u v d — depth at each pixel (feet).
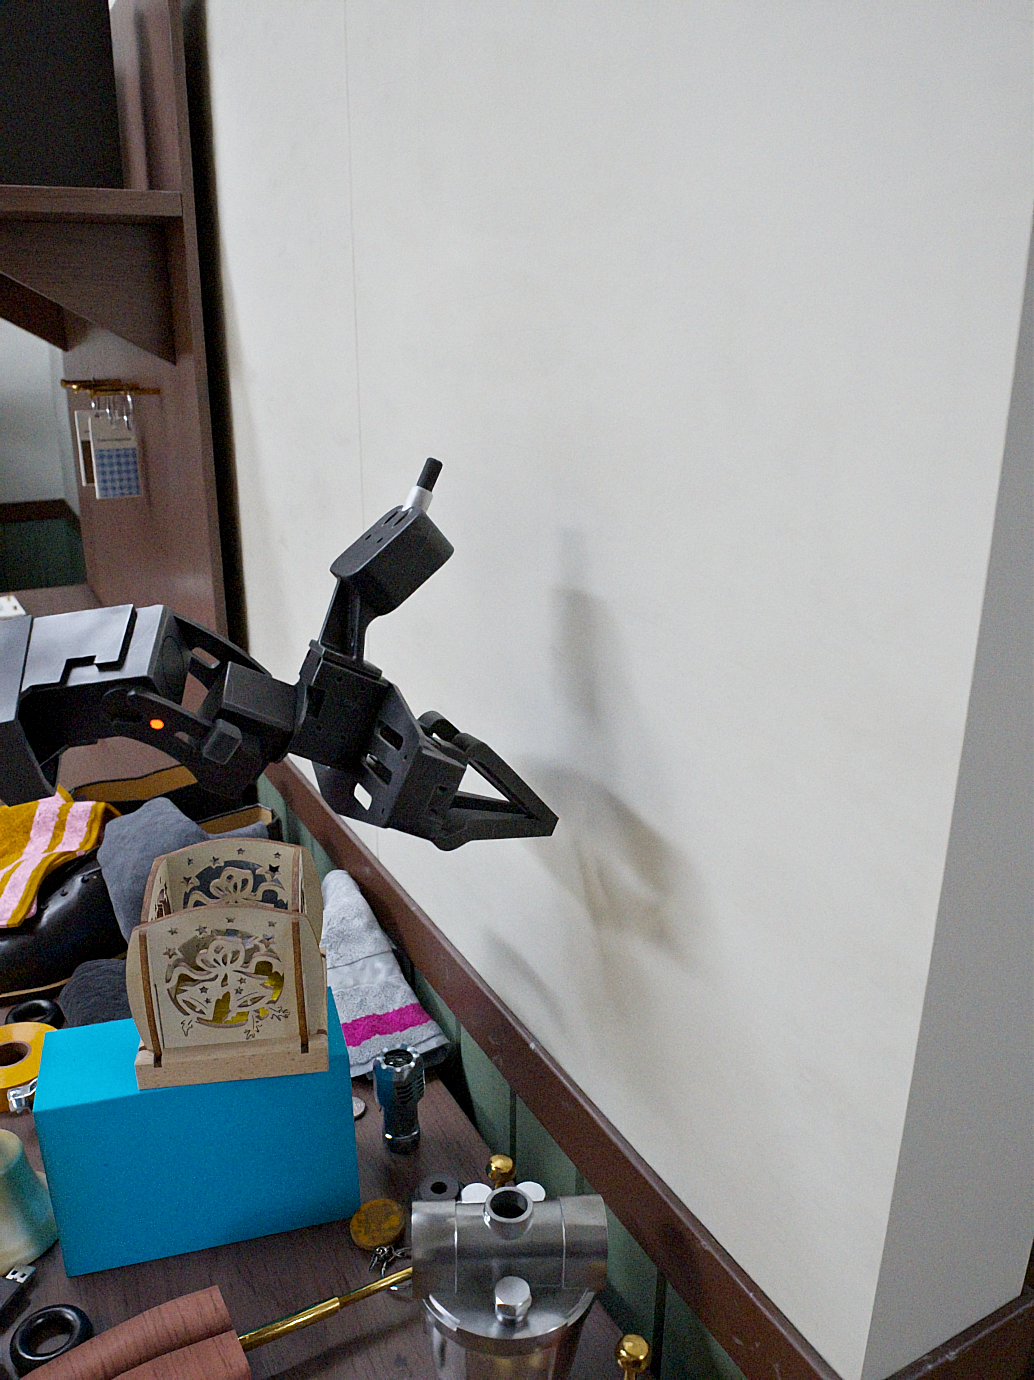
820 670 1.254
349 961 2.570
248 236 3.058
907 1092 1.224
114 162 3.499
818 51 1.110
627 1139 1.841
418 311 2.099
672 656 1.514
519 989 2.150
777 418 1.254
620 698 1.652
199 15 3.199
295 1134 1.941
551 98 1.571
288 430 2.979
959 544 1.052
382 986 2.529
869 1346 1.355
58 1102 1.793
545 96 1.585
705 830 1.505
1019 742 1.132
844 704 1.227
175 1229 1.927
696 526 1.421
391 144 2.096
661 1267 1.750
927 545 1.087
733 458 1.335
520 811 1.832
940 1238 1.360
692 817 1.529
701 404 1.374
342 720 1.595
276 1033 1.874
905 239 1.052
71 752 4.300
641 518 1.531
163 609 1.517
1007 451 0.995
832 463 1.187
